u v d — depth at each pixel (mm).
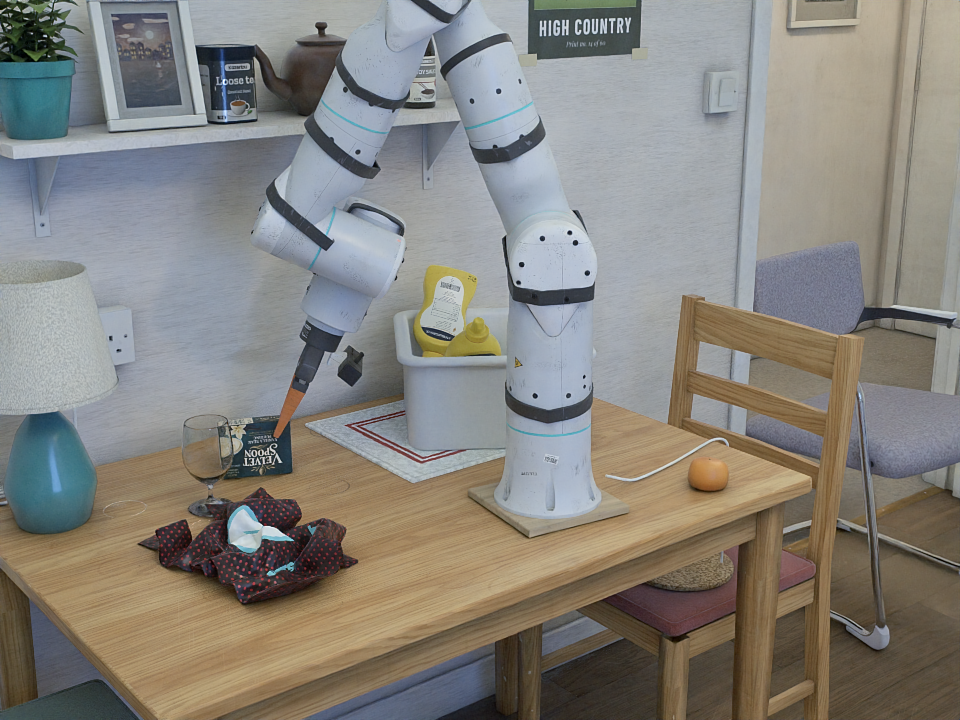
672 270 2832
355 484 1984
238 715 1479
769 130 4909
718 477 1936
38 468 1780
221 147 2095
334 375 2335
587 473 1859
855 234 5400
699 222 2851
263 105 2124
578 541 1783
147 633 1541
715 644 2212
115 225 2013
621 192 2681
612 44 2570
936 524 3616
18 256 1931
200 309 2138
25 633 1970
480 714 2697
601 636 2604
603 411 2309
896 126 5370
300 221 1786
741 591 2070
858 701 2744
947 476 3851
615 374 2795
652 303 2817
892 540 3451
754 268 2983
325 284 1930
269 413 2268
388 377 2413
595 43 2541
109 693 1928
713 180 2848
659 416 2917
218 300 2155
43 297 1694
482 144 1777
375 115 1730
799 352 2361
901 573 3323
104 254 2013
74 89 1926
